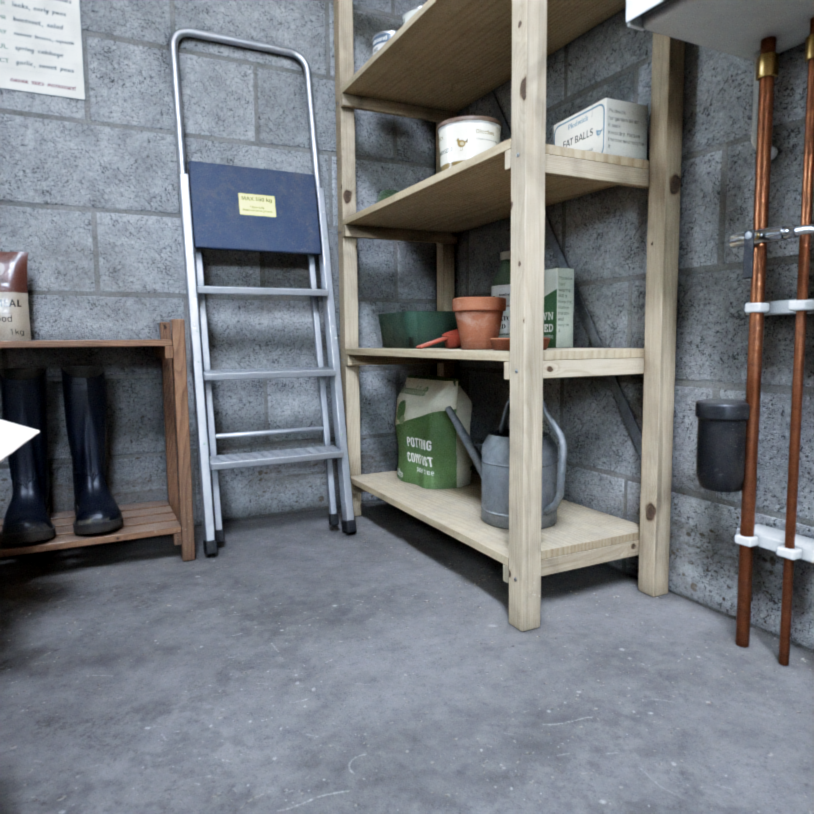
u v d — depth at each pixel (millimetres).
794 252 1080
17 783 789
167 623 1234
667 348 1288
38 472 1567
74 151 1666
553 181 1375
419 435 1786
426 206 1619
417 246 2137
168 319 1804
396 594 1363
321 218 1842
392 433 2155
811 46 954
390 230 1922
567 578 1443
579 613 1259
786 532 1034
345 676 1032
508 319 1676
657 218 1270
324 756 834
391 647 1128
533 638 1156
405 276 2126
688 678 1015
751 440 1078
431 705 948
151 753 844
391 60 1615
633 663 1064
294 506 2020
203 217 1694
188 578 1468
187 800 757
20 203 1624
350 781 786
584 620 1228
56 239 1665
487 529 1385
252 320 1911
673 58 1230
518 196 1119
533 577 1181
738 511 1200
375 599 1338
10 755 843
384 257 2087
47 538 1445
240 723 908
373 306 2084
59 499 1719
